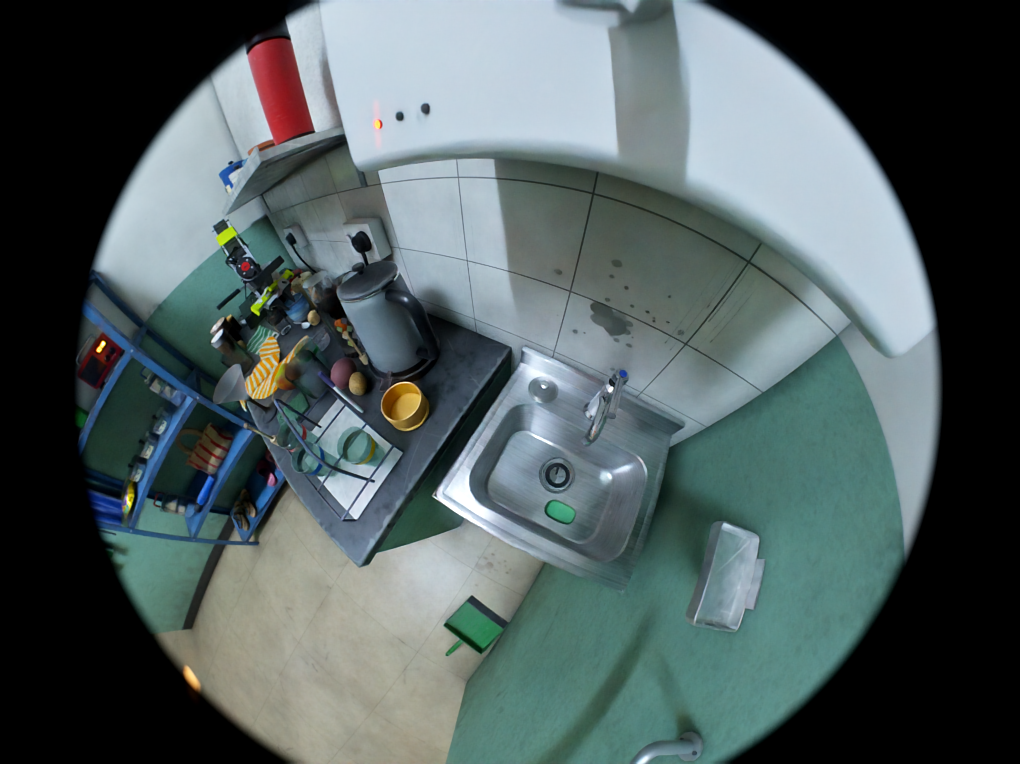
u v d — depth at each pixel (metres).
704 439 0.357
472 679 0.544
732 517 0.201
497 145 0.066
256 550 0.752
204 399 0.453
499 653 0.576
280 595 0.644
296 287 0.528
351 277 0.312
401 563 0.892
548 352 0.463
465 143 0.068
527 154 0.067
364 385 0.425
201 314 0.462
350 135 0.072
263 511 0.824
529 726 0.165
